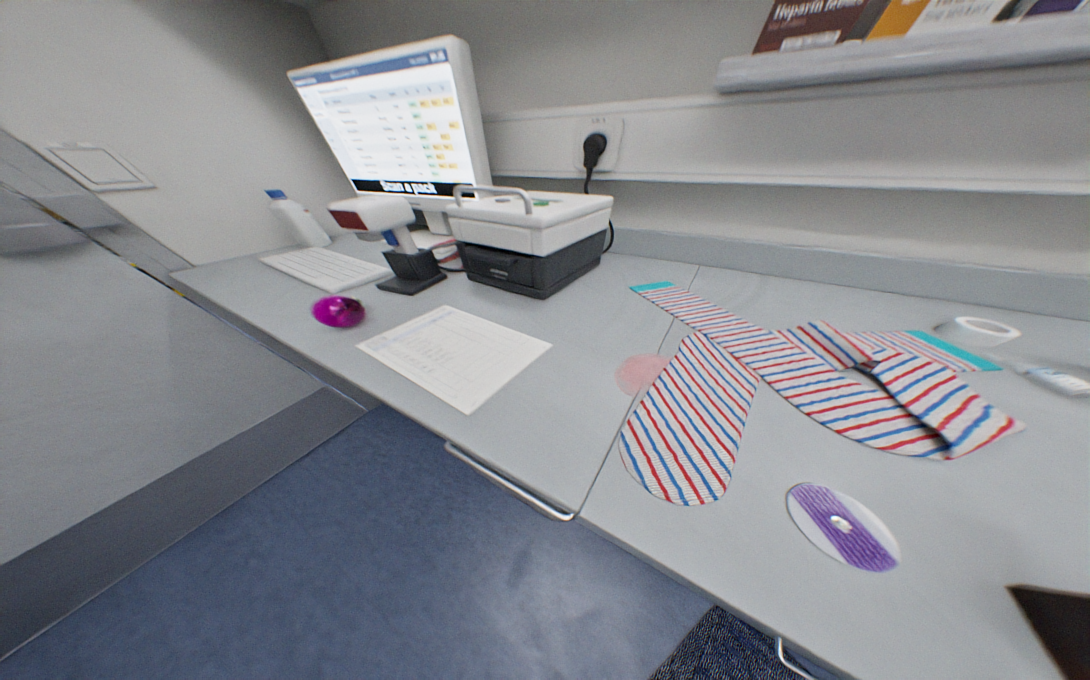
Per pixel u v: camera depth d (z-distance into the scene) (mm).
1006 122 257
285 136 592
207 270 546
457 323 359
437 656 600
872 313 369
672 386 258
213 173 535
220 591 695
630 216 539
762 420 228
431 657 599
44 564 584
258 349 725
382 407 1188
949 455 192
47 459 523
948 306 382
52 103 388
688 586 577
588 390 259
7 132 373
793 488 181
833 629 129
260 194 602
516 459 203
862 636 127
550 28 389
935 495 178
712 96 335
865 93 282
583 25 371
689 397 246
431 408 244
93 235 454
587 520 172
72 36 379
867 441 208
